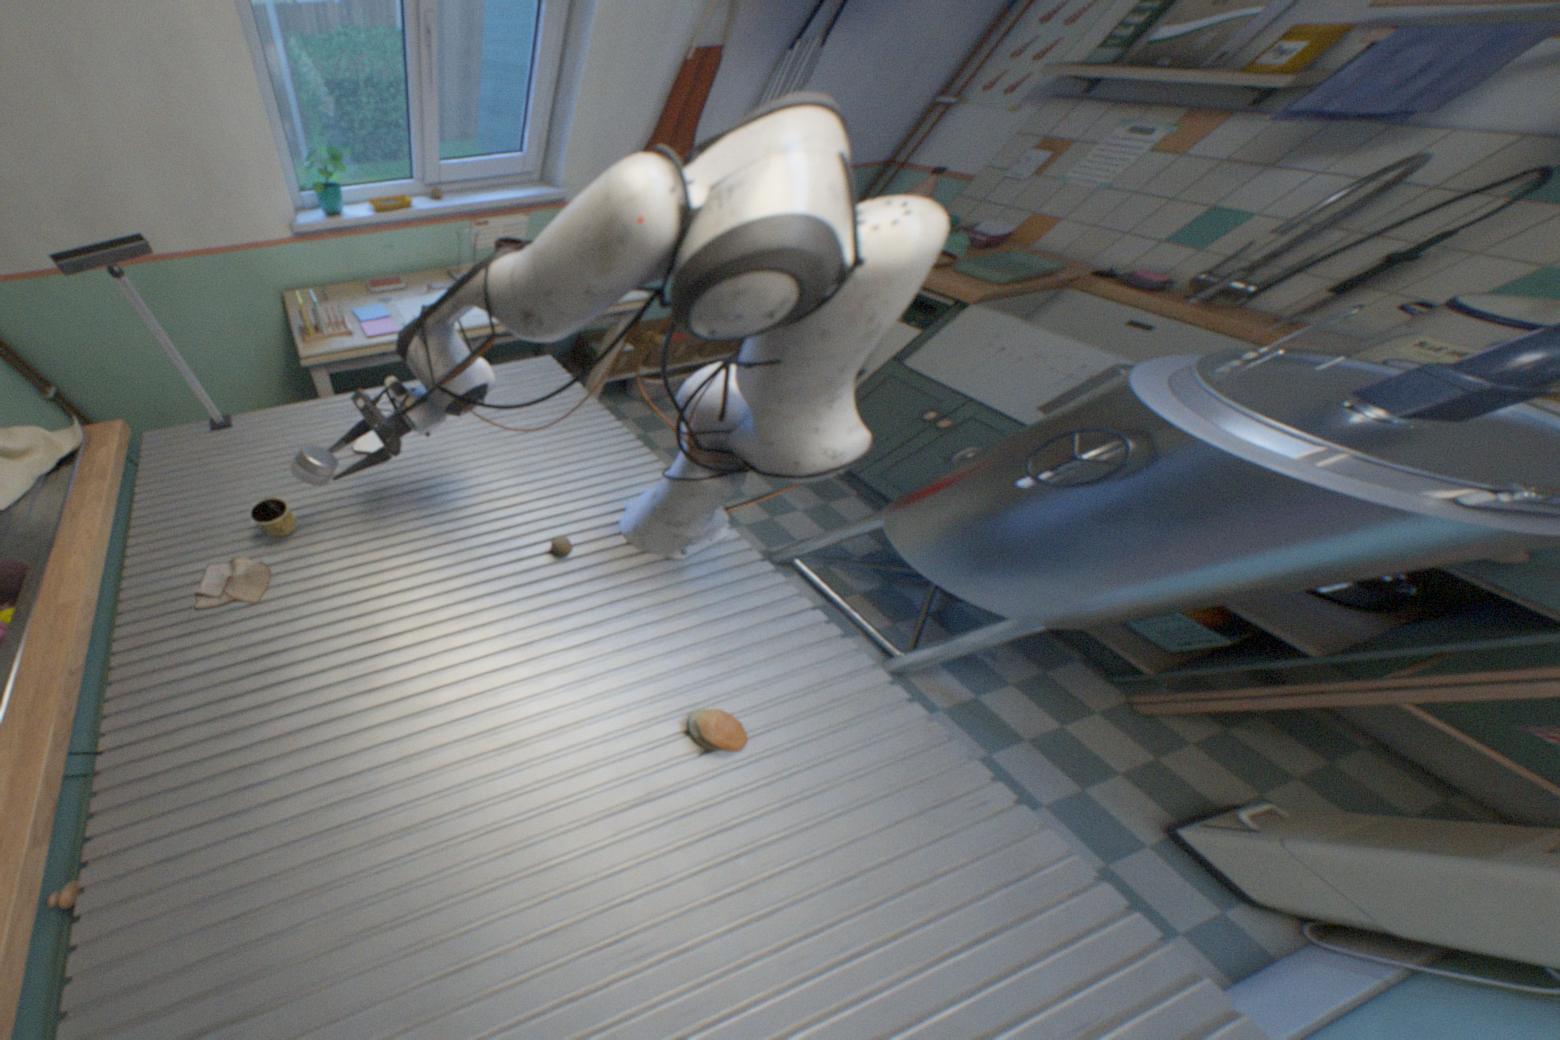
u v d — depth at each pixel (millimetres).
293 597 771
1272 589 802
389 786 586
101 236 1347
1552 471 630
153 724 639
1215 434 744
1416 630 1040
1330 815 1029
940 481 1184
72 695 664
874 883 495
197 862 532
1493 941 798
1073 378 1258
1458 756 1168
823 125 278
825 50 1440
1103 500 860
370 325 1411
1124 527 849
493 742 606
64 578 778
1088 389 1005
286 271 1586
